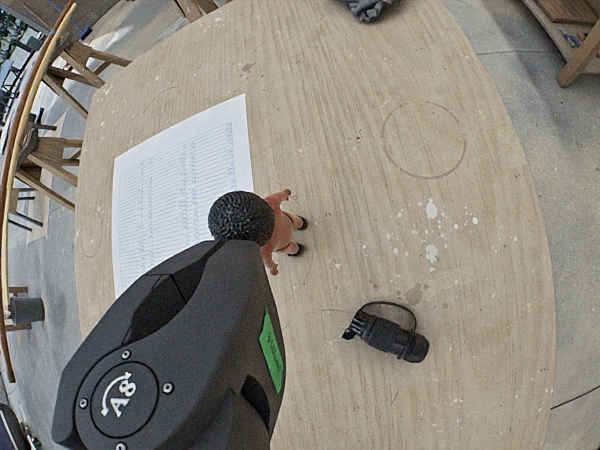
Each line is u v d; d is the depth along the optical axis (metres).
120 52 1.900
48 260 1.865
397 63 0.287
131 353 0.072
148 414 0.054
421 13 0.282
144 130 0.420
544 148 0.776
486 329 0.221
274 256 0.307
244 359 0.084
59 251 1.776
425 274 0.252
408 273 0.257
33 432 2.210
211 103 0.372
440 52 0.269
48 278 1.839
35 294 1.972
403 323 0.252
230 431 0.060
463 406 0.214
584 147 0.697
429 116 0.268
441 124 0.262
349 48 0.310
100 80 1.340
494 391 0.205
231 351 0.075
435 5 0.276
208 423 0.061
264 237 0.167
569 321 0.660
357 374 0.259
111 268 0.406
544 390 0.181
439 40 0.271
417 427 0.226
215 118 0.364
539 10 0.660
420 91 0.274
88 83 1.575
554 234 0.736
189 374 0.065
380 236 0.272
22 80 4.837
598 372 0.544
